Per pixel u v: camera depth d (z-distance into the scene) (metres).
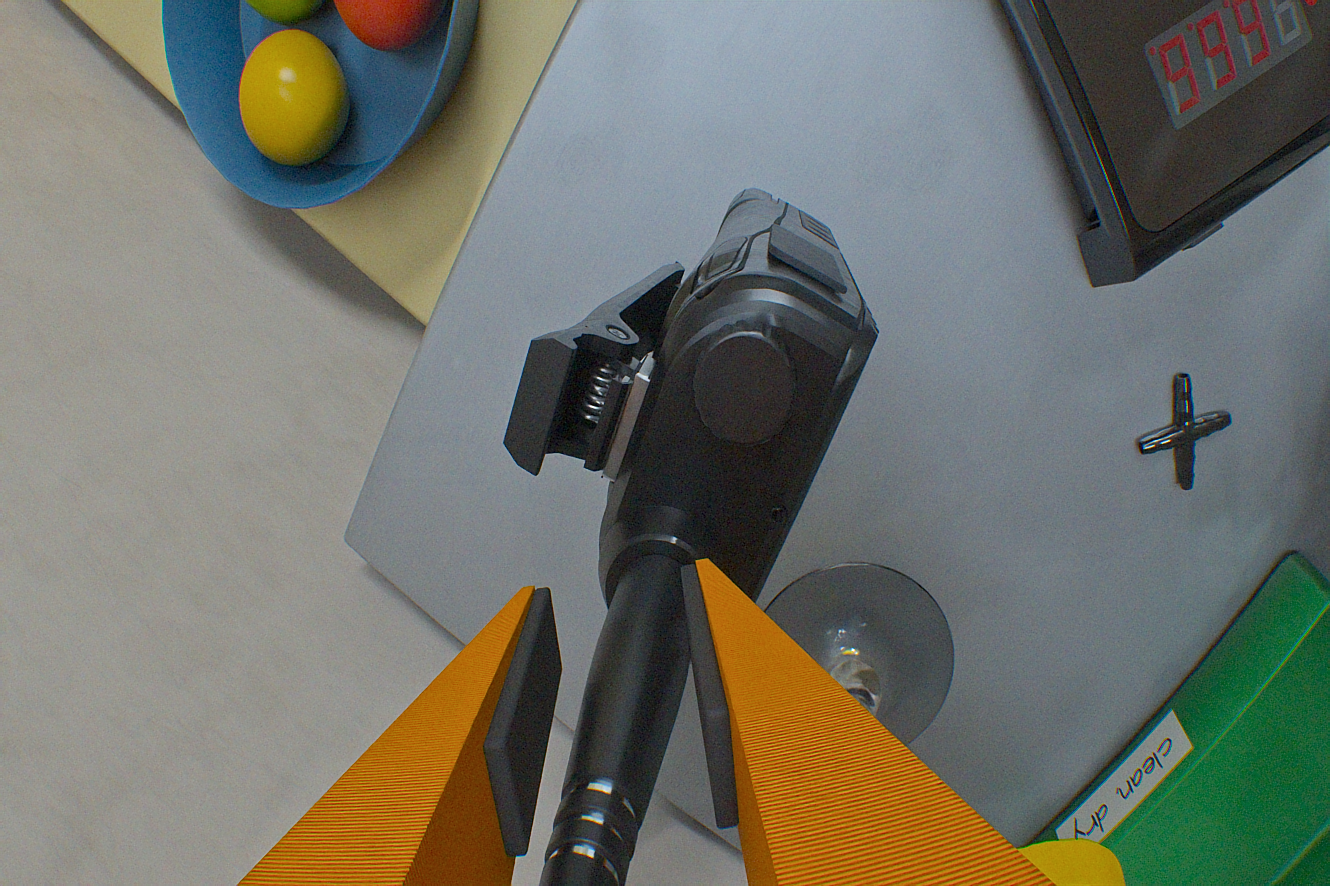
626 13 0.182
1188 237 0.141
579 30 0.186
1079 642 0.214
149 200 0.342
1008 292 0.186
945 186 0.181
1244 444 0.183
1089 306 0.182
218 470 0.260
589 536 0.234
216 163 0.333
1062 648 0.216
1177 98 0.133
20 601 0.168
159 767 0.170
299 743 0.208
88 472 0.215
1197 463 0.188
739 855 0.292
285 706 0.214
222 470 0.262
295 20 0.328
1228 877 0.232
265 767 0.194
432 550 0.249
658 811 0.284
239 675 0.209
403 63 0.351
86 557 0.195
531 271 0.210
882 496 0.211
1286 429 0.178
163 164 0.374
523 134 0.198
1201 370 0.180
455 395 0.228
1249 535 0.191
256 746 0.197
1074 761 0.229
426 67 0.350
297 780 0.199
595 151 0.196
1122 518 0.198
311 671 0.230
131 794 0.159
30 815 0.133
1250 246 0.166
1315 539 0.185
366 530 0.252
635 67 0.186
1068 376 0.189
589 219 0.202
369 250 0.391
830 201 0.188
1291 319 0.168
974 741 0.233
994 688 0.225
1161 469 0.191
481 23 0.341
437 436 0.234
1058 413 0.193
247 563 0.241
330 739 0.217
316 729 0.216
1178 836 0.229
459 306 0.218
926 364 0.197
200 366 0.291
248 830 0.177
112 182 0.329
